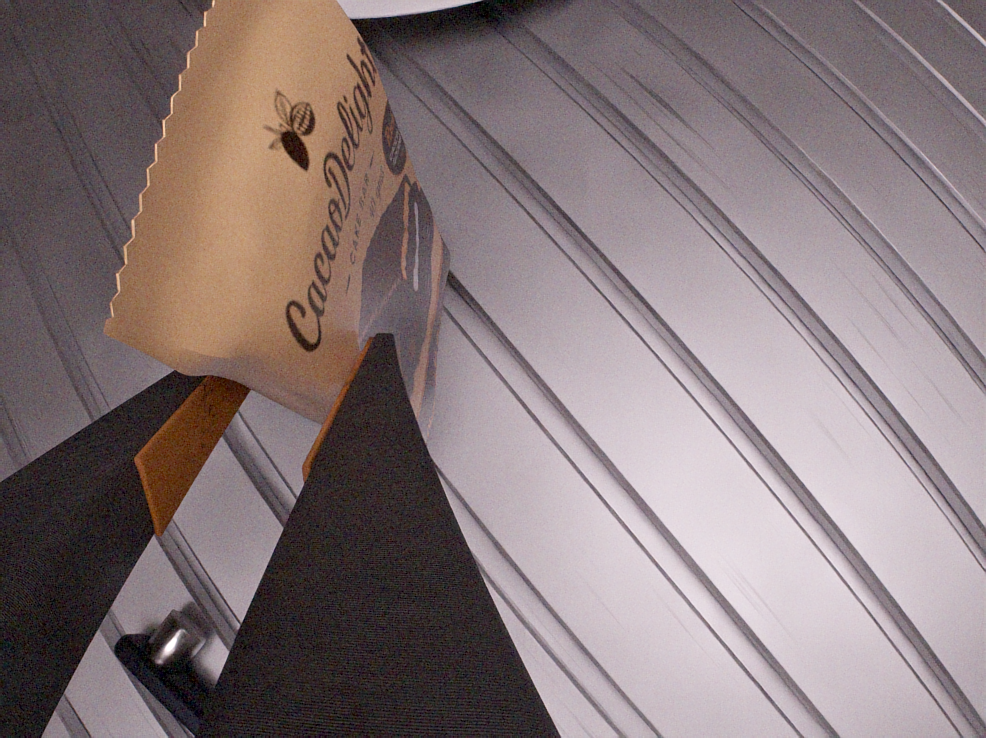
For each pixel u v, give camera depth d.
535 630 0.242
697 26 0.290
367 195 0.142
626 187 0.273
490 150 0.292
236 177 0.104
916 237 0.260
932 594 0.227
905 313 0.253
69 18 0.327
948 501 0.244
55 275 0.285
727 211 0.268
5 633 0.066
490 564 0.255
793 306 0.265
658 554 0.251
